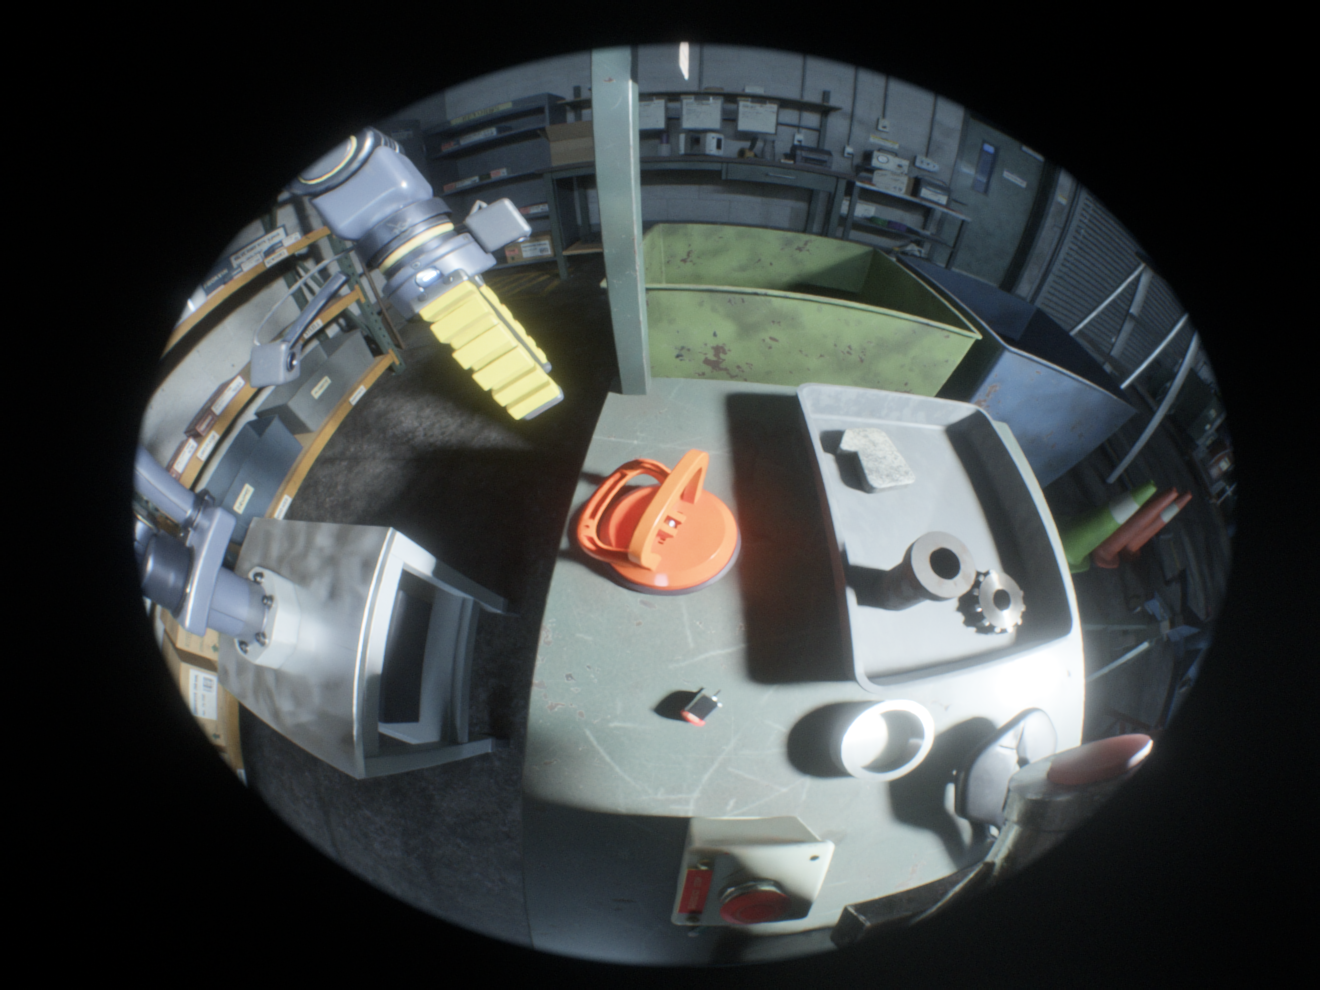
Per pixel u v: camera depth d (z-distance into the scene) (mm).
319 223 633
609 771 214
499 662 712
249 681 223
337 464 1039
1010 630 253
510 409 149
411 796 466
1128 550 813
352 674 276
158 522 252
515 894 319
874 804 186
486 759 571
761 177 1157
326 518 904
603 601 296
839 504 348
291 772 371
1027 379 466
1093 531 710
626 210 215
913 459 383
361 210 60
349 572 348
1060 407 498
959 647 262
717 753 226
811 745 226
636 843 173
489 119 843
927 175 1070
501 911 257
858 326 461
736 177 1174
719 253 790
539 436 1082
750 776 213
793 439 397
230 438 701
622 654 272
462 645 544
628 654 272
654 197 1725
